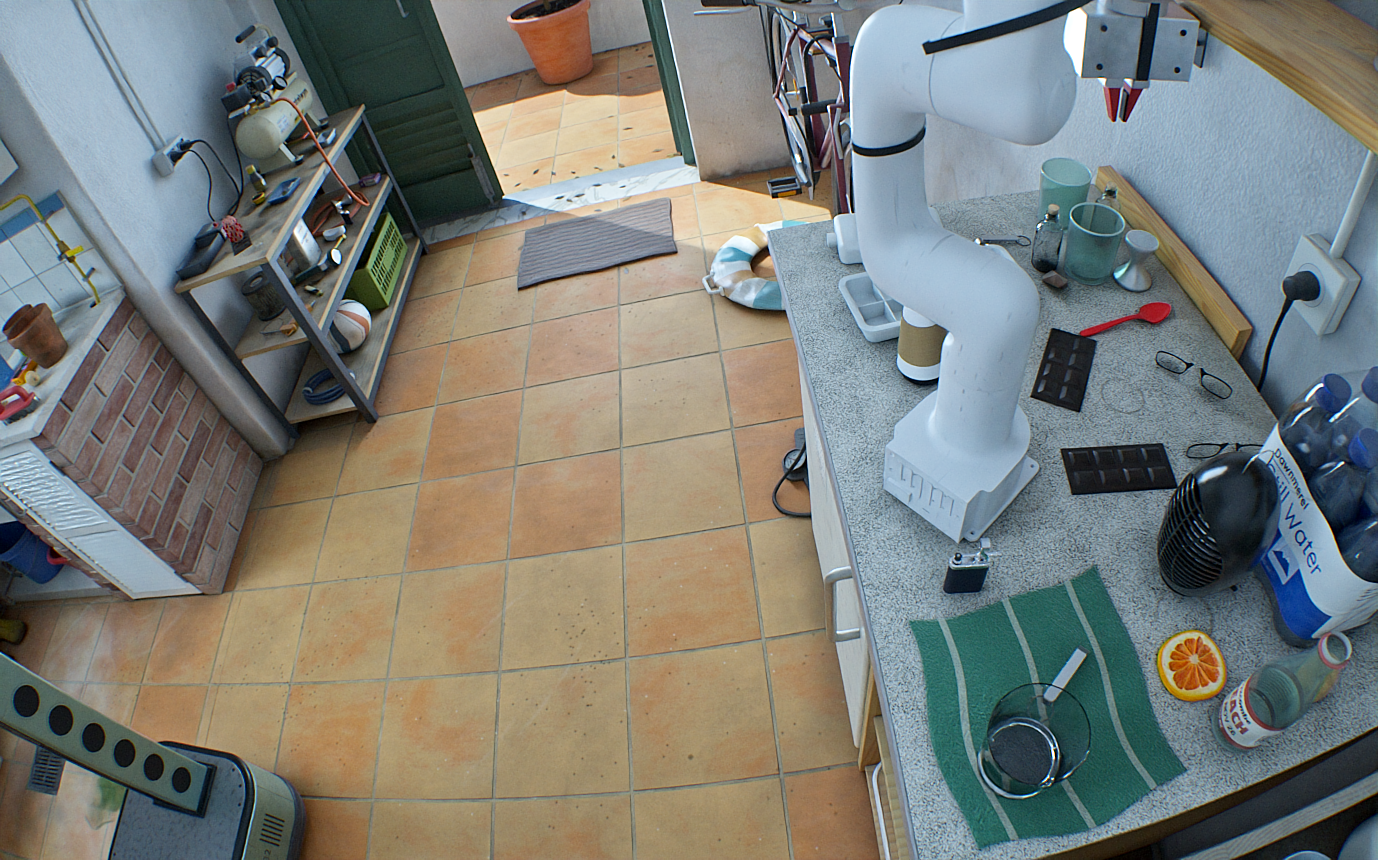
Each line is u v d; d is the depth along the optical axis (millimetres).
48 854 1424
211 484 2044
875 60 470
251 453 2291
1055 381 804
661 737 1497
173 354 1967
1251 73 643
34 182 1448
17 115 1296
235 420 2208
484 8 4057
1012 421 658
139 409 1765
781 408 2056
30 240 1558
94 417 1582
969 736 570
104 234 1613
